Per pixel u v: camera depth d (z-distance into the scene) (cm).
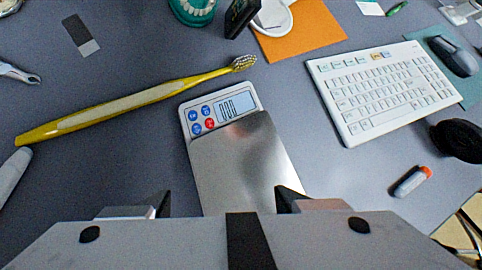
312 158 33.4
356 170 34.2
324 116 38.0
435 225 32.9
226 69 36.8
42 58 30.9
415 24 62.2
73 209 23.5
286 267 5.7
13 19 32.8
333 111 37.8
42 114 27.3
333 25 51.3
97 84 31.0
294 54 43.2
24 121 26.5
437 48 56.2
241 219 7.6
